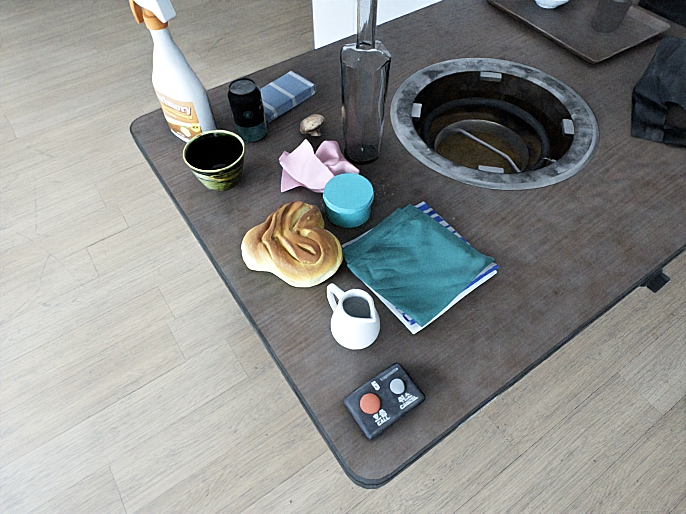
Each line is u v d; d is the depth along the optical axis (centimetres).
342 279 67.6
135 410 128.8
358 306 62.2
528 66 97.6
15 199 175.4
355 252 68.8
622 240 71.1
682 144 83.2
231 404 129.4
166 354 138.3
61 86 216.5
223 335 141.7
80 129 198.6
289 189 78.2
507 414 126.9
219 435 124.6
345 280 67.5
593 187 77.6
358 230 72.9
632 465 119.0
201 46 234.7
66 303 148.9
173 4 259.8
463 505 114.3
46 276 155.0
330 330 62.9
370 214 74.2
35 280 154.1
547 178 78.6
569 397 129.4
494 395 57.6
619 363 134.9
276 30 242.7
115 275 154.9
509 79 97.8
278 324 63.6
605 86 93.5
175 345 139.9
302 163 76.2
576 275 67.5
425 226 71.4
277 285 67.2
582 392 130.1
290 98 89.3
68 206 173.0
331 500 115.3
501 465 119.4
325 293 66.3
